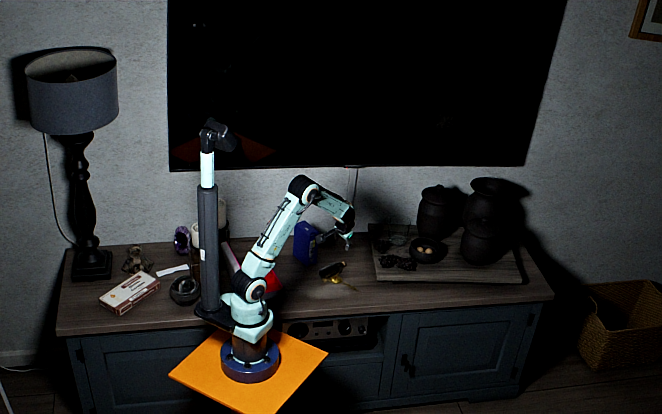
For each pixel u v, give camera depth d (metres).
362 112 2.399
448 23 2.287
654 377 3.348
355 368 2.639
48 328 2.550
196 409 2.499
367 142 2.483
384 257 2.520
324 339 2.556
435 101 2.467
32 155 2.106
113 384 2.300
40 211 2.242
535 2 2.335
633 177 3.089
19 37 1.849
